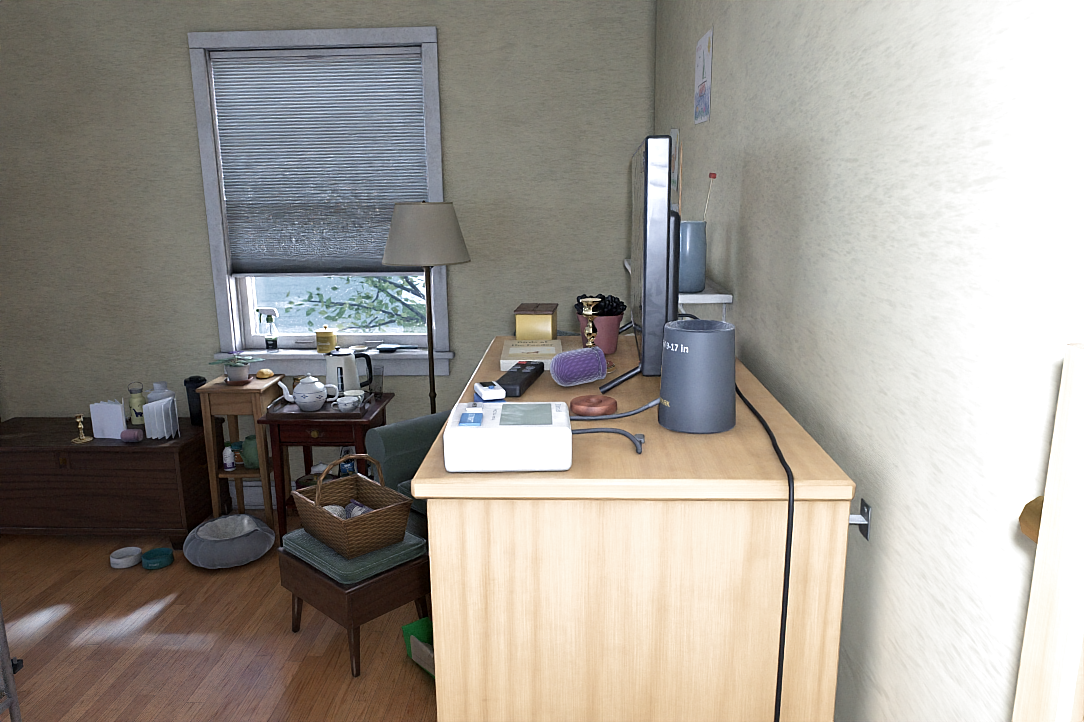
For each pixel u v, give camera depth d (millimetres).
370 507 2775
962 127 665
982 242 632
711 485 825
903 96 785
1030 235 565
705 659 885
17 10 3429
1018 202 580
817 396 1073
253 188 3573
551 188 3484
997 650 611
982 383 633
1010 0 590
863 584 901
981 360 634
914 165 760
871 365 874
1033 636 412
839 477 829
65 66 3471
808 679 884
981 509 635
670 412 996
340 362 3496
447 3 3337
